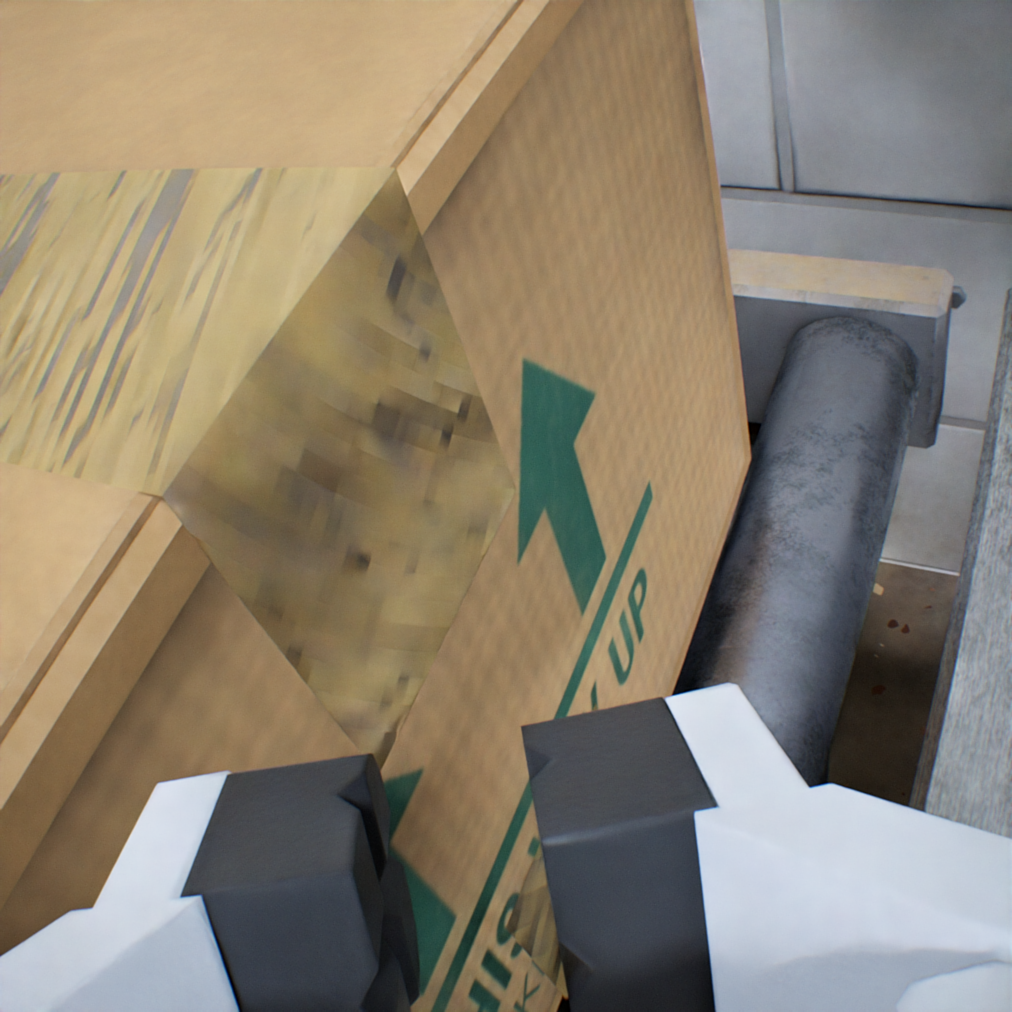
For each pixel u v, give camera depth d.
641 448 0.218
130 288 0.118
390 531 0.132
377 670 0.134
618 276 0.191
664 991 0.056
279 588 0.112
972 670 0.261
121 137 0.148
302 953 0.054
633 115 0.186
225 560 0.104
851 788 0.863
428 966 0.162
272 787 0.063
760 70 0.648
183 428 0.099
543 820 0.055
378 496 0.128
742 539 0.311
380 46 0.144
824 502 0.308
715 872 0.052
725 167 0.719
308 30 0.154
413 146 0.127
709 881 0.053
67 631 0.089
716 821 0.051
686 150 0.217
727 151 0.708
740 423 0.298
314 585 0.118
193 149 0.138
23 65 0.183
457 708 0.157
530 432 0.166
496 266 0.147
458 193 0.134
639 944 0.055
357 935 0.054
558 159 0.160
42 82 0.173
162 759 0.099
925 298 0.359
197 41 0.164
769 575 0.295
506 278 0.150
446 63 0.135
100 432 0.103
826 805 0.050
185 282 0.116
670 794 0.055
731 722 0.061
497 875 0.183
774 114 0.671
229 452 0.102
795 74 0.638
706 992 0.056
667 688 0.269
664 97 0.200
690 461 0.255
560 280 0.168
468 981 0.179
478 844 0.173
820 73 0.630
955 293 0.375
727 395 0.279
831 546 0.300
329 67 0.143
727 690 0.066
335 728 0.127
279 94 0.142
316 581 0.119
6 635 0.089
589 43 0.164
